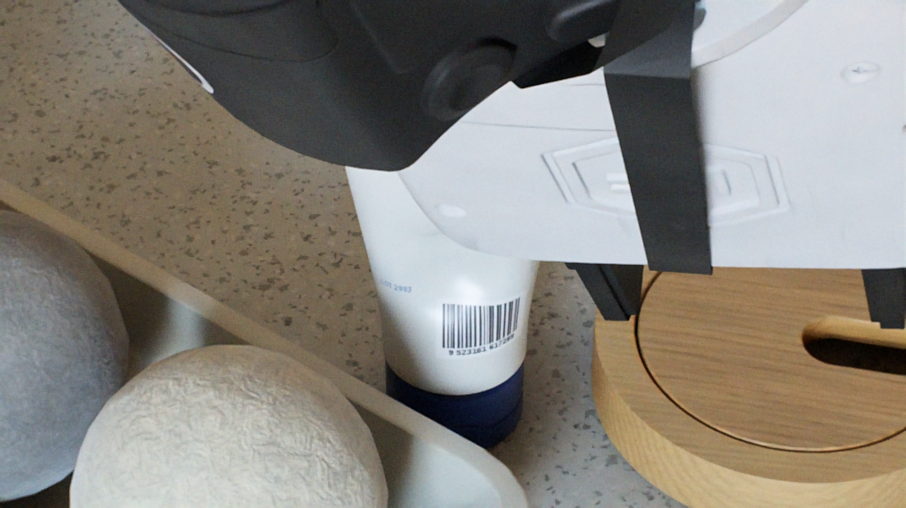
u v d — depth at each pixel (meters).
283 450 0.384
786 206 0.318
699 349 0.477
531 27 0.230
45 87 0.588
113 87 0.588
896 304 0.391
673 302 0.489
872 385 0.467
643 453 0.464
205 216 0.542
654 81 0.254
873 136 0.289
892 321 0.401
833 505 0.448
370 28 0.209
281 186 0.552
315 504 0.385
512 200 0.330
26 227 0.433
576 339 0.505
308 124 0.227
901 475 0.447
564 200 0.325
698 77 0.275
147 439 0.384
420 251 0.439
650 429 0.457
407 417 0.442
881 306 0.393
